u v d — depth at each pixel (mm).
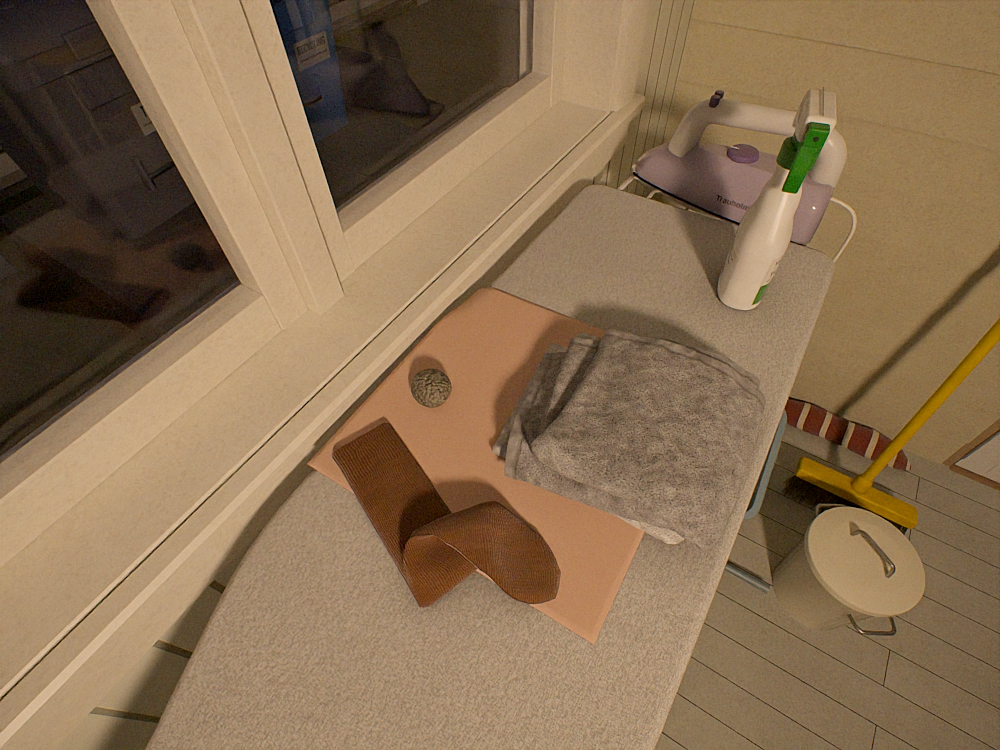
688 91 1115
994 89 842
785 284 617
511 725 353
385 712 361
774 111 634
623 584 409
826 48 932
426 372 519
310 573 425
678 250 665
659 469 396
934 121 912
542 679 370
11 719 351
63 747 428
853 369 1347
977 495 1328
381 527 439
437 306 597
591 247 676
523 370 550
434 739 350
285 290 552
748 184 680
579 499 428
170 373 477
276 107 432
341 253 600
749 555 1258
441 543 417
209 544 439
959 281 1066
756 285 558
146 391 463
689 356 470
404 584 416
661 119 1128
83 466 442
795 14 921
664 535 414
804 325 574
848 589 969
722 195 706
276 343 563
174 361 479
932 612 1160
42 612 395
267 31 418
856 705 1057
